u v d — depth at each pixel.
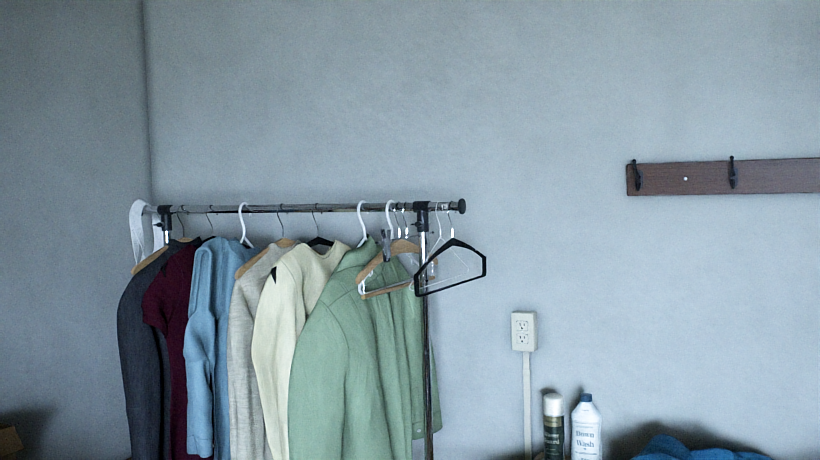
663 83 2.133
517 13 2.297
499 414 2.416
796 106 1.995
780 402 2.063
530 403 2.363
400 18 2.464
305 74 2.634
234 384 2.065
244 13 2.725
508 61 2.320
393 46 2.482
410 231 2.504
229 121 2.788
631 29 2.159
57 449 2.592
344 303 1.976
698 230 2.121
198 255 2.129
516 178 2.336
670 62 2.121
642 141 2.168
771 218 2.040
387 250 1.982
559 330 2.312
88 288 2.703
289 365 2.030
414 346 2.391
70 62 2.631
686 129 2.116
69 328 2.633
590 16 2.205
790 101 2.001
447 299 2.465
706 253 2.117
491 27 2.335
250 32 2.719
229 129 2.790
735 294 2.092
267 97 2.708
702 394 2.148
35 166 2.512
